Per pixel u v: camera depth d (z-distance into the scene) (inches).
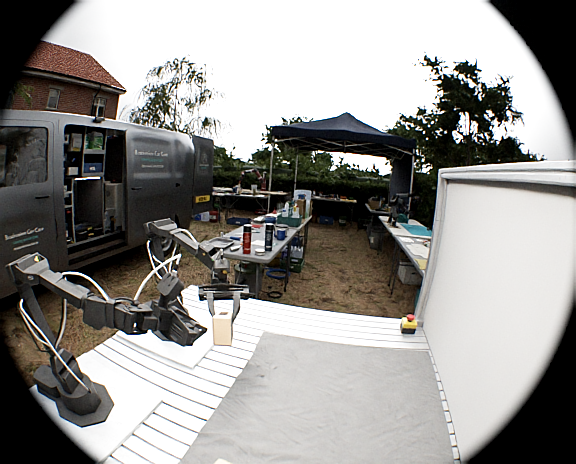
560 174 10.75
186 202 174.80
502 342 17.61
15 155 80.26
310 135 218.29
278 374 33.20
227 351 37.47
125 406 21.45
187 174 171.73
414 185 231.88
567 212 10.95
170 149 148.69
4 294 50.92
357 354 38.20
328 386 30.91
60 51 297.28
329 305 115.09
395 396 27.86
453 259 36.47
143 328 18.85
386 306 115.69
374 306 115.97
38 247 68.70
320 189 357.00
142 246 176.02
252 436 21.84
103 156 107.78
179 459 17.13
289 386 30.82
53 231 75.80
